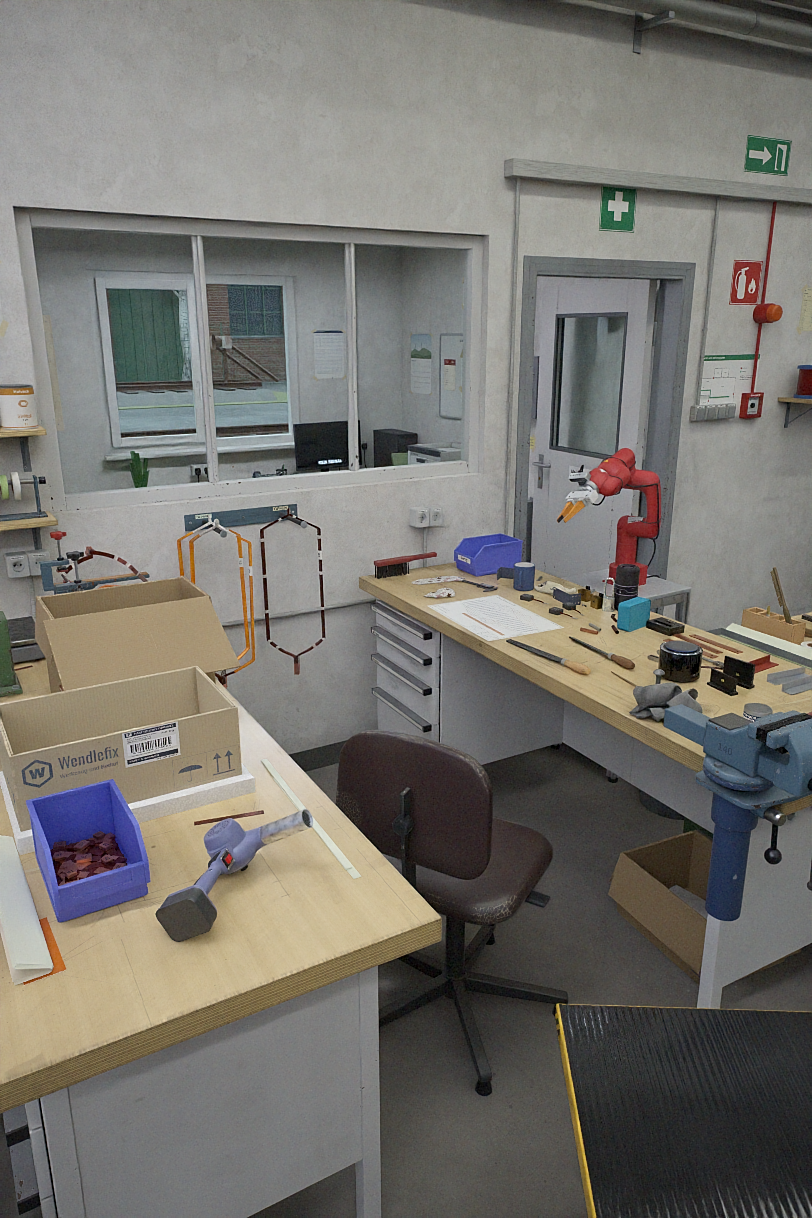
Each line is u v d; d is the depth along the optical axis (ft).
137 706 6.550
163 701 6.644
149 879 4.949
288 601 11.385
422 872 7.176
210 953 4.560
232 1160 5.250
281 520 11.009
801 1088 4.605
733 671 7.994
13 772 5.338
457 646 10.324
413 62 10.341
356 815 6.808
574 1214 6.128
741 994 8.128
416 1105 6.975
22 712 6.136
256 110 9.624
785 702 7.597
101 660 6.634
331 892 5.047
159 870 5.259
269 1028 5.126
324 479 11.335
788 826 7.154
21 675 8.237
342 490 11.347
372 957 4.654
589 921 9.119
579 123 11.649
